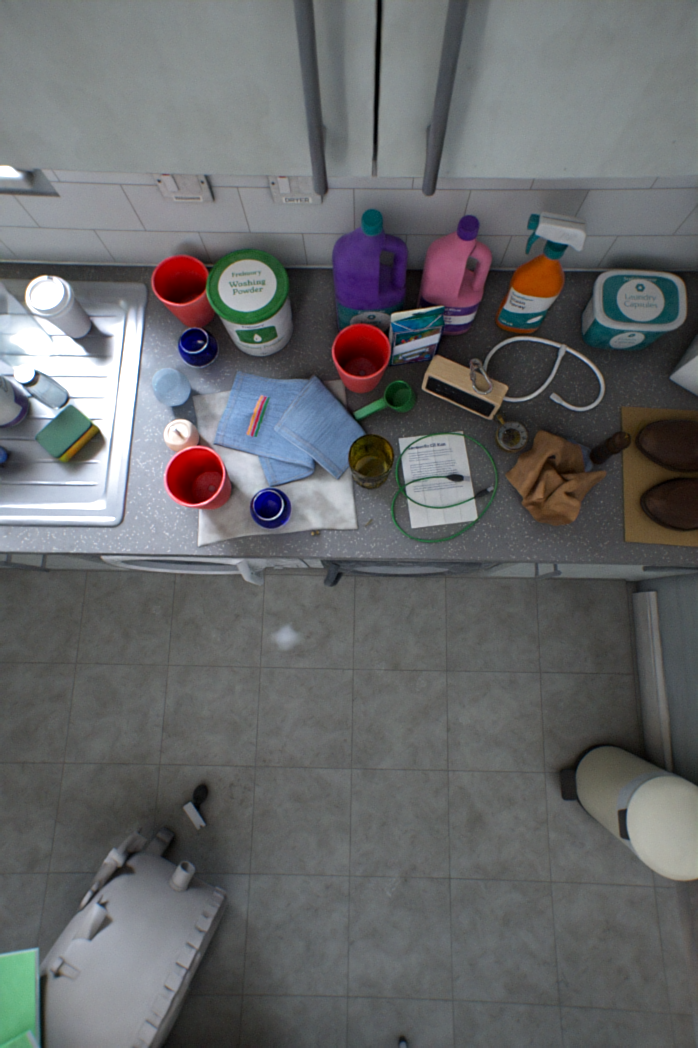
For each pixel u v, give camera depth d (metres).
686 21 0.345
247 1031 1.566
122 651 1.774
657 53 0.362
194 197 0.851
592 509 0.934
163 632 1.786
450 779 1.694
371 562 1.206
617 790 1.427
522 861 1.648
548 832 1.663
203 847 1.657
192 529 0.928
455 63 0.327
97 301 1.018
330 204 0.874
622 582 1.815
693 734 1.495
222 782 1.694
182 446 0.920
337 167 0.447
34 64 0.376
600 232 0.930
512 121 0.406
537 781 1.692
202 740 1.718
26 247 0.994
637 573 1.496
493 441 0.958
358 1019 1.570
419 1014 1.572
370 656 1.769
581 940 1.607
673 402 0.972
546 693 1.744
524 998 1.580
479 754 1.708
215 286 0.877
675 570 1.021
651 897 1.630
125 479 0.943
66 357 0.998
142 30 0.352
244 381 0.979
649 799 1.335
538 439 0.921
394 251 0.792
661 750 1.623
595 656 1.767
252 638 1.781
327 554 0.919
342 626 1.788
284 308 0.898
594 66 0.369
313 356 0.992
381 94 0.386
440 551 0.920
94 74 0.380
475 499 0.938
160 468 0.950
